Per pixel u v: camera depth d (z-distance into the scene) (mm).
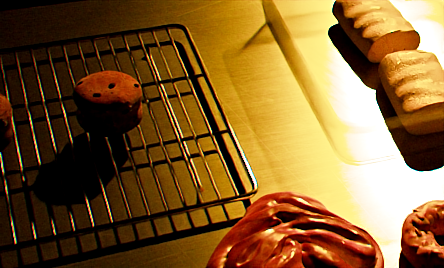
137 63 1103
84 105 956
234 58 1126
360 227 883
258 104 1064
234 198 926
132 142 998
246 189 959
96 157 959
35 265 862
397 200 965
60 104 1012
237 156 995
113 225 886
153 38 1143
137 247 888
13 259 865
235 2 1217
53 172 955
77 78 1072
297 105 1068
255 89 1084
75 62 1095
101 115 958
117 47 1123
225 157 993
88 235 894
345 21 1160
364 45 1126
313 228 866
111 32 1145
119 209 923
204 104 1056
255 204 893
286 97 1077
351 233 871
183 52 1126
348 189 971
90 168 963
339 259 837
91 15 1169
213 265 826
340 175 986
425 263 878
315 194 962
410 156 1018
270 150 1007
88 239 891
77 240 889
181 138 989
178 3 1205
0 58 1063
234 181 966
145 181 956
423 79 1057
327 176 983
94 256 875
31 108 1027
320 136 1031
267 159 996
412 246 888
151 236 900
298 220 868
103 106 954
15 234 888
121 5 1191
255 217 867
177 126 1018
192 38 1125
